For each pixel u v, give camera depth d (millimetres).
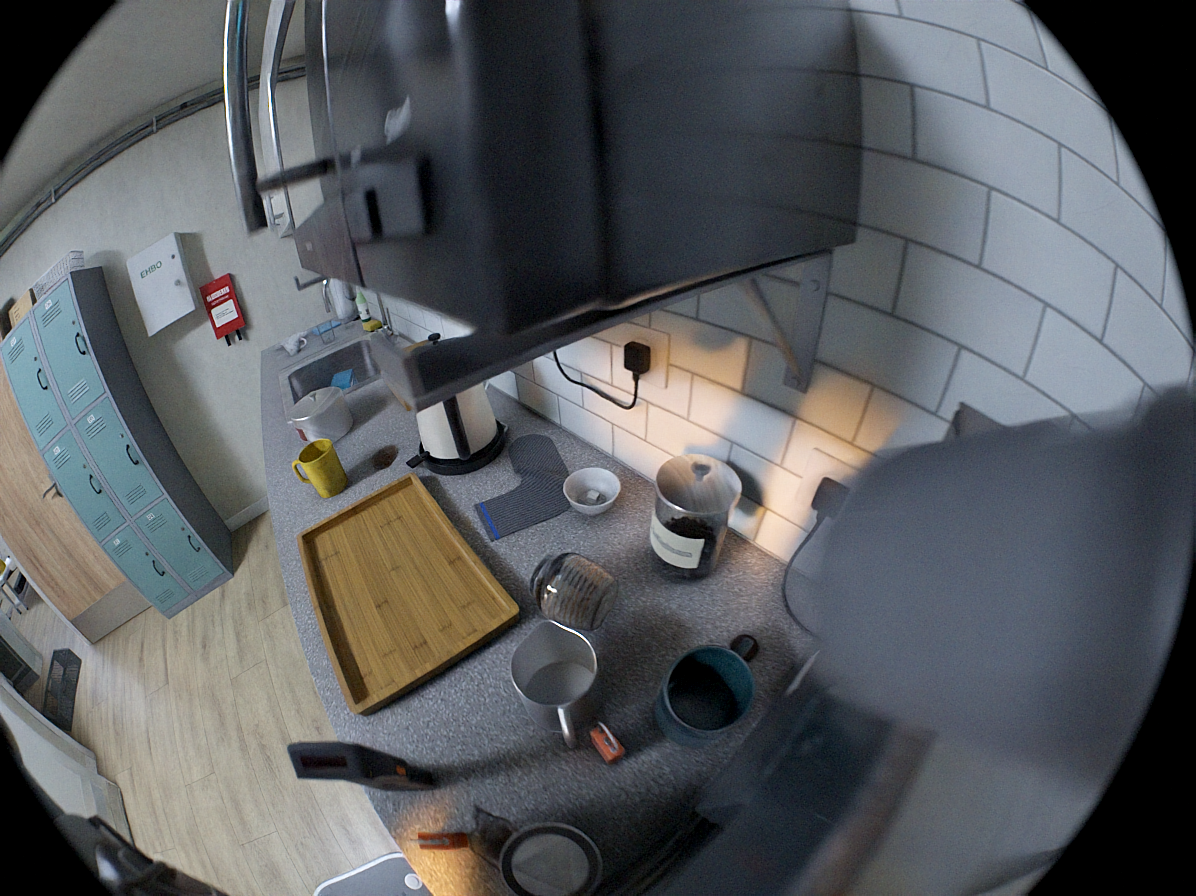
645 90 63
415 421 888
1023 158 81
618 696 390
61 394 594
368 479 730
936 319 231
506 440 797
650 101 66
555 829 218
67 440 664
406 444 816
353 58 63
